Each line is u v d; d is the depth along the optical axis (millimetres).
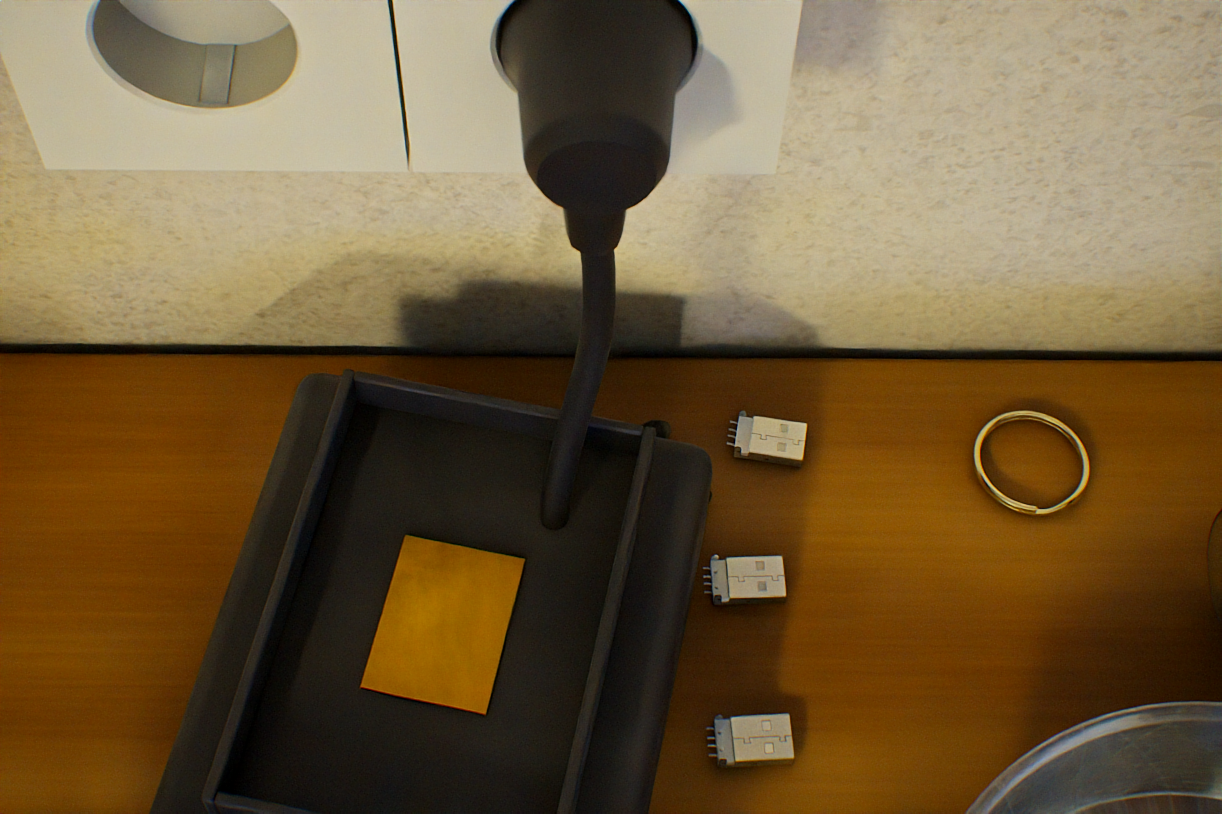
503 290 506
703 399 517
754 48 348
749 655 477
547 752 416
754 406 516
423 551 441
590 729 410
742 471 505
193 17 367
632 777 414
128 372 521
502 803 410
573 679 425
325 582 438
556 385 520
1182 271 497
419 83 357
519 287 505
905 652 477
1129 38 418
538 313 516
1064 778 431
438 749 416
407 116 365
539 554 442
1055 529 496
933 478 505
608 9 332
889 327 521
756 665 475
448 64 352
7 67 354
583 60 328
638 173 331
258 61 369
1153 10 410
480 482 452
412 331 524
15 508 498
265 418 514
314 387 466
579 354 406
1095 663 476
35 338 528
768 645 478
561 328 522
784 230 482
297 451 457
